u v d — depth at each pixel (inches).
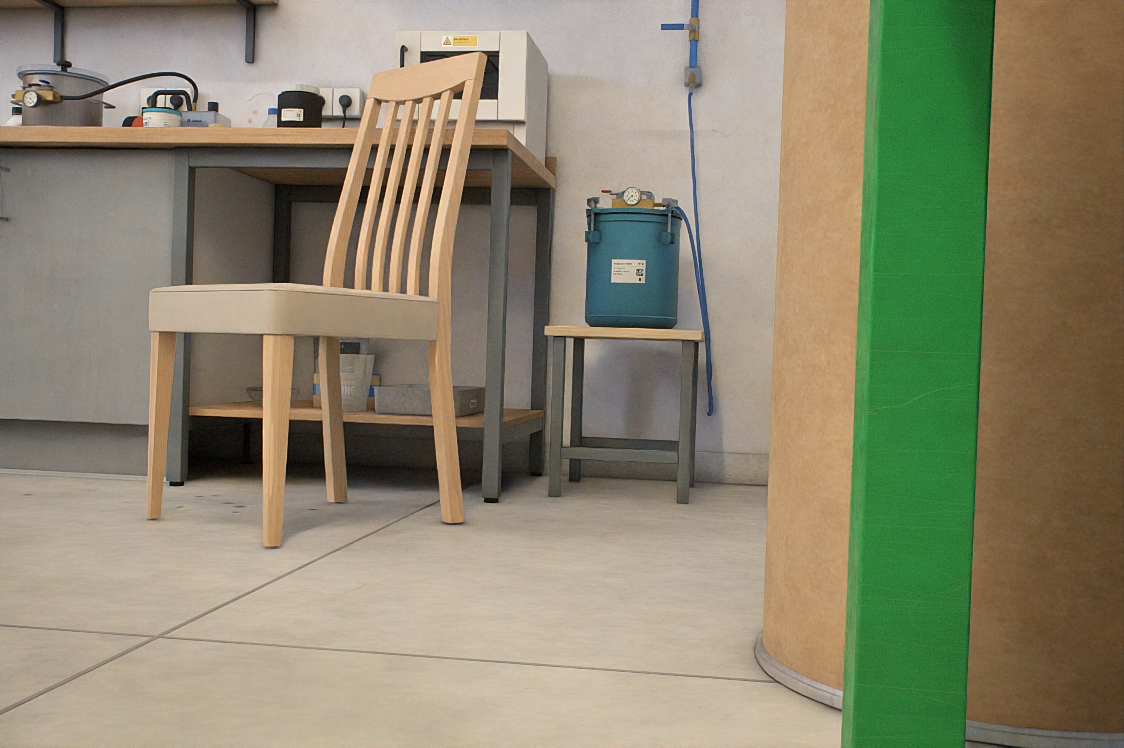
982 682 44.94
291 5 141.24
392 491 116.34
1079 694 44.11
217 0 140.37
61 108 132.23
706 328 119.66
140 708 45.59
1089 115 43.70
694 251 119.09
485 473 109.88
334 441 104.93
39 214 116.97
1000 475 44.63
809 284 50.96
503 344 109.91
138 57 144.25
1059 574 44.11
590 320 120.34
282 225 138.78
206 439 143.44
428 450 139.33
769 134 133.14
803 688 50.14
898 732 34.71
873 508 34.71
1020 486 44.40
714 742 43.84
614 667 53.85
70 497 104.30
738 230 133.84
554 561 80.53
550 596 68.98
